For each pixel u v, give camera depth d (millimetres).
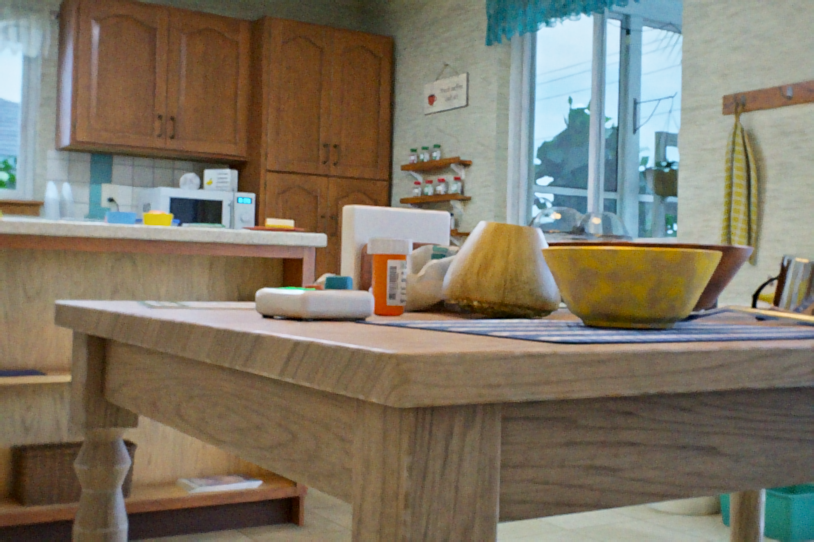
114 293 3051
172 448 3146
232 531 3097
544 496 642
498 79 4951
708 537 3182
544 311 1009
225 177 5297
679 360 649
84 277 3005
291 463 738
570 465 653
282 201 5353
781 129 3531
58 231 2751
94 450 1170
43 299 2943
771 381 696
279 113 5351
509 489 627
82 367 1158
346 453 669
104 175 5316
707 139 3811
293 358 647
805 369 715
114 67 5030
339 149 5540
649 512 3506
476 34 5109
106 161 5322
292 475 736
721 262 1177
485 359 569
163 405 984
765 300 1389
